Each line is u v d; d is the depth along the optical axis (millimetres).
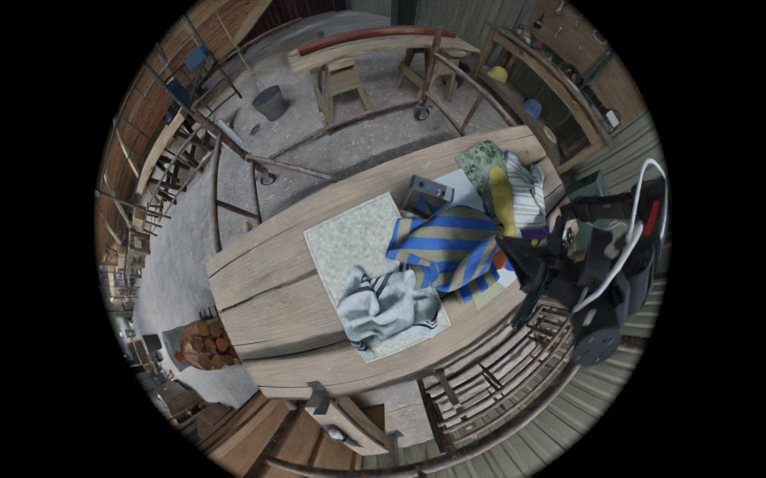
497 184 347
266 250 327
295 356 282
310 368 275
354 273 310
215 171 414
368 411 659
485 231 304
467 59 1487
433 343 292
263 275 316
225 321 284
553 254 123
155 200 861
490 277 306
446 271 306
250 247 328
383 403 745
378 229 333
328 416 374
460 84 1206
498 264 321
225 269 314
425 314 271
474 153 369
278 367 269
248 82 1429
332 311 306
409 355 287
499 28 473
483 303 307
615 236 436
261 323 293
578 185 817
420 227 318
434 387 665
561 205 357
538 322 728
